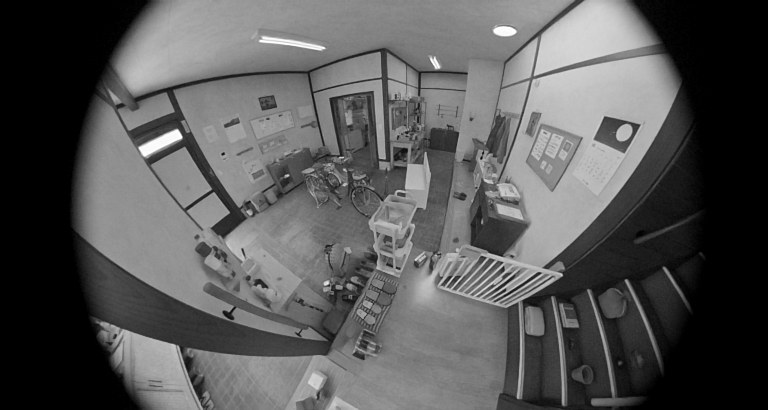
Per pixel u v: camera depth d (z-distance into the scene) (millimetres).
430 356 867
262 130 2449
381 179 3587
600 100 342
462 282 1343
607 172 368
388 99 2813
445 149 5191
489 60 2059
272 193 2931
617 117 264
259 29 733
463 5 719
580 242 508
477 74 2366
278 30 886
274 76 2165
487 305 1126
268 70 1940
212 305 266
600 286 480
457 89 3962
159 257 172
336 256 1544
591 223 454
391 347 941
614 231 318
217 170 1836
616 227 310
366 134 5826
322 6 721
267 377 758
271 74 2086
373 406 597
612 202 337
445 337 970
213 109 1425
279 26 825
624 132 244
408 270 1497
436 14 946
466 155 3732
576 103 536
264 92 2147
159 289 118
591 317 436
